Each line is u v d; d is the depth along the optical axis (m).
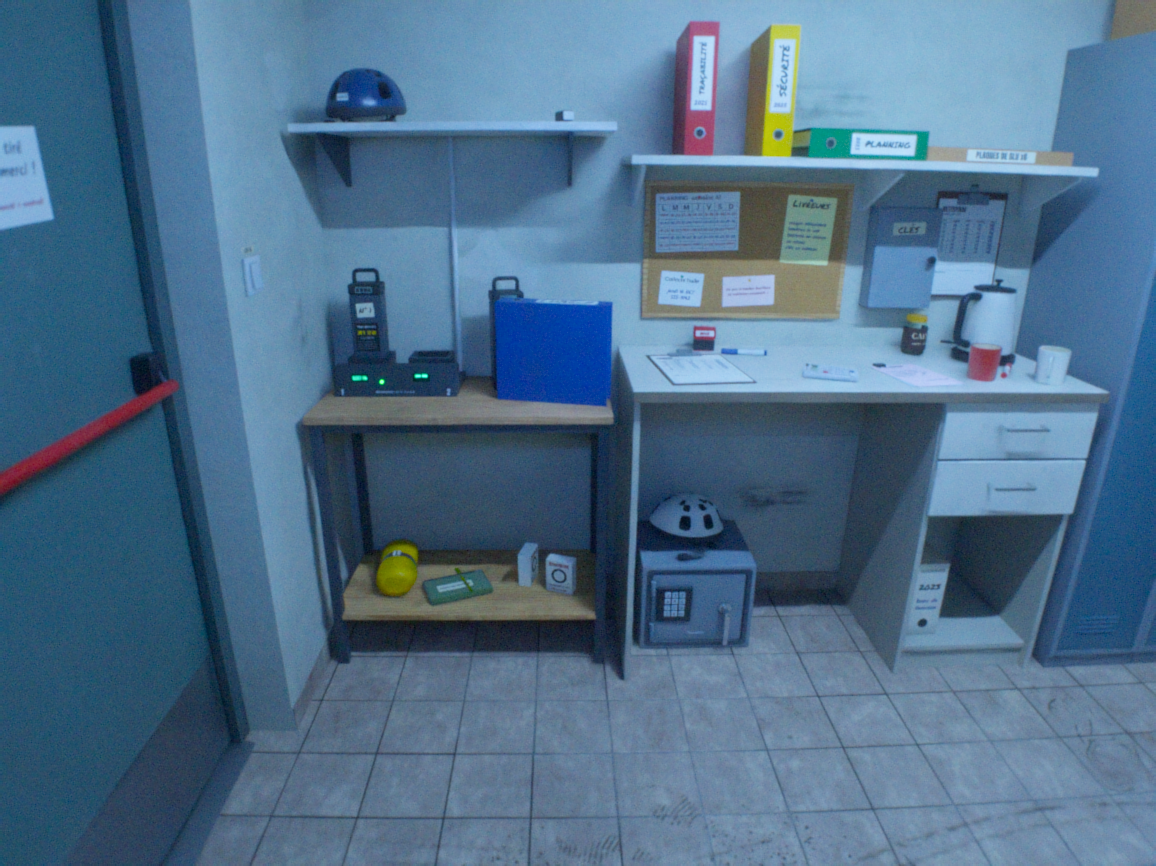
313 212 2.078
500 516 2.485
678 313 2.250
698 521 2.238
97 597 1.313
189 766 1.634
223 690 1.798
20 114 1.100
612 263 2.209
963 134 2.097
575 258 2.202
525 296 2.237
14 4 1.072
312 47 1.990
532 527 2.501
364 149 2.085
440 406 2.008
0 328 1.072
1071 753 1.823
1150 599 2.076
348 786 1.740
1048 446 1.890
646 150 2.101
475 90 2.038
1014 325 2.078
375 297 2.084
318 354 2.133
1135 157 1.778
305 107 1.995
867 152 1.828
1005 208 2.155
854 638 2.322
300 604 1.971
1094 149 1.927
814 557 2.563
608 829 1.630
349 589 2.262
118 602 1.379
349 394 2.090
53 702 1.181
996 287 2.052
